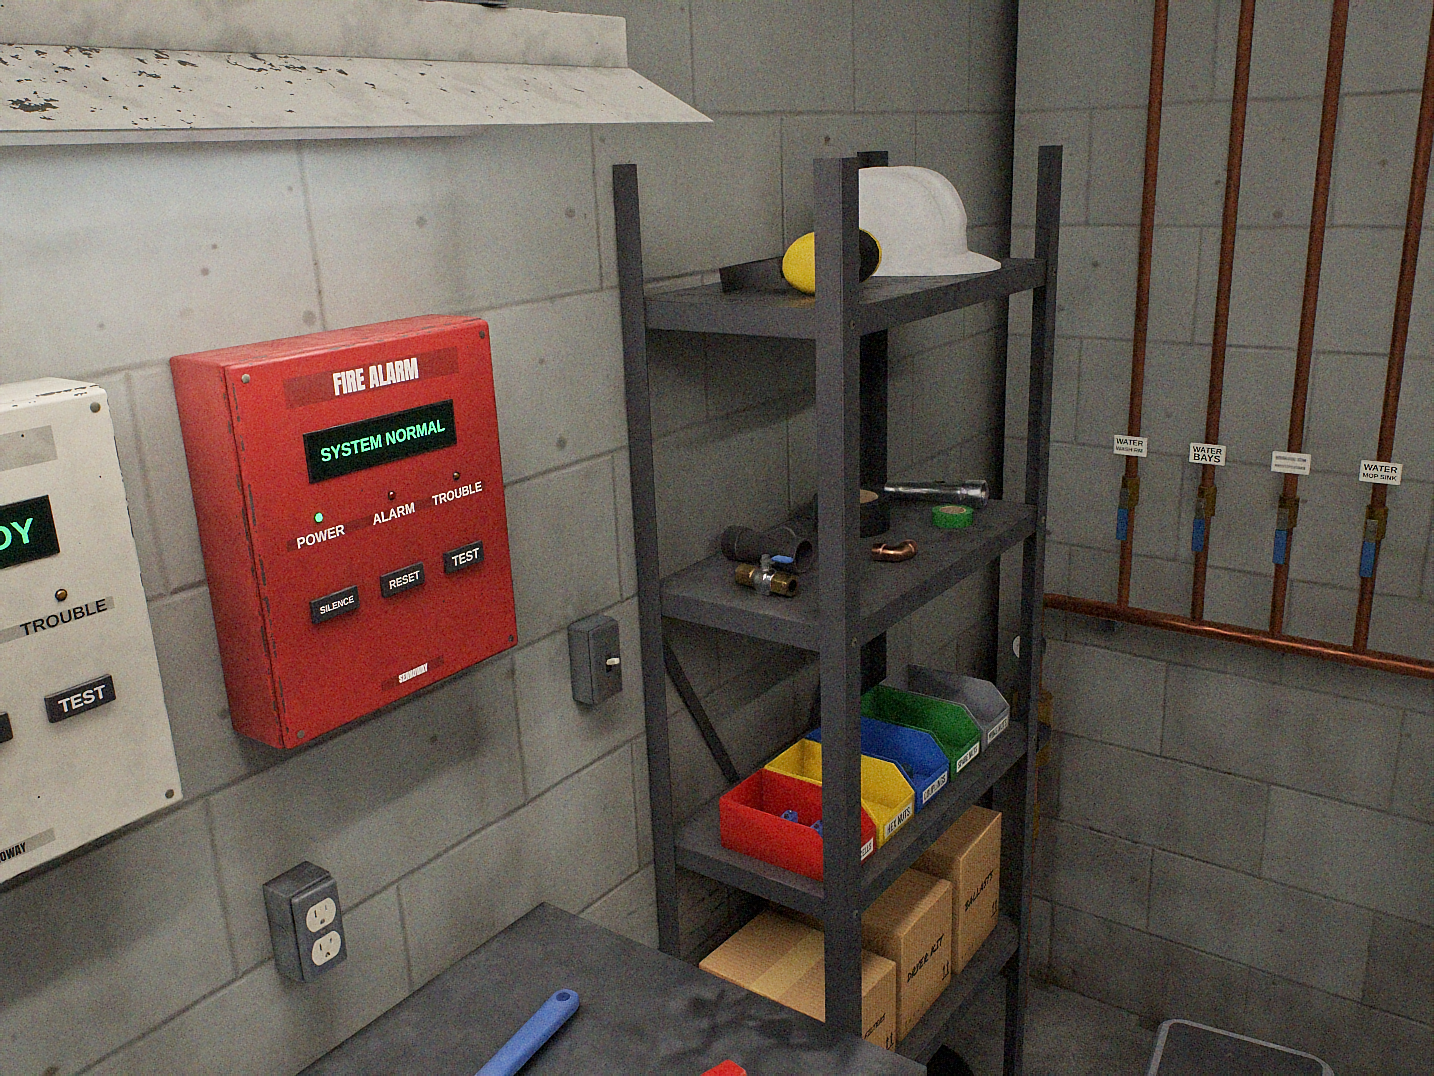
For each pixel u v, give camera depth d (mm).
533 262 1417
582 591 1573
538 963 1475
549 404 1473
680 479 1704
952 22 2137
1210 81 2071
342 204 1200
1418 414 2021
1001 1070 2533
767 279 1510
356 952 1357
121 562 980
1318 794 2284
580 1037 1349
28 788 947
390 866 1379
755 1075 1284
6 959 1044
